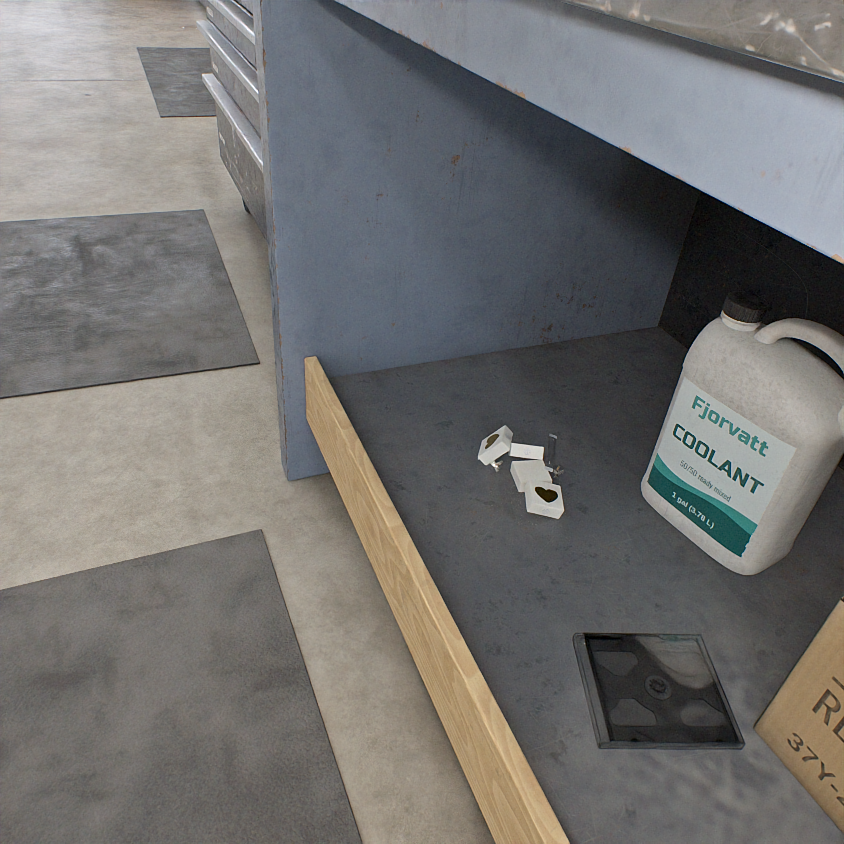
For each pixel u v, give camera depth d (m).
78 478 1.210
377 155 0.951
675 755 0.666
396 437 1.020
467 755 0.692
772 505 0.783
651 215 1.195
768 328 0.768
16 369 1.442
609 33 0.285
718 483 0.829
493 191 1.052
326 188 0.951
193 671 0.929
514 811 0.601
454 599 0.794
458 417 1.070
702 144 0.250
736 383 0.772
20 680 0.901
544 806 0.576
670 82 0.259
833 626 0.583
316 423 1.090
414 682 0.946
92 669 0.920
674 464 0.880
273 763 0.840
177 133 2.821
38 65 3.558
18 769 0.813
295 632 0.995
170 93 3.290
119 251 1.914
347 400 1.084
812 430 0.721
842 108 0.201
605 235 1.183
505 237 1.108
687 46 0.249
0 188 2.223
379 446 1.001
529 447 0.962
